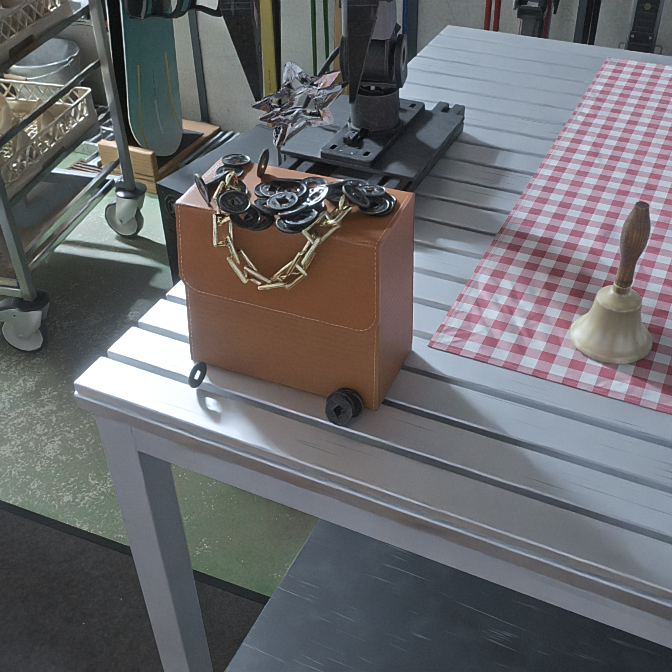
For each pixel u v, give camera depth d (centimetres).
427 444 80.4
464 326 93.5
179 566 107.8
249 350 86.3
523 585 76.3
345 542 147.8
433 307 97.5
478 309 95.7
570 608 75.3
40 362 222.8
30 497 188.2
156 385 87.6
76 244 264.9
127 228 265.0
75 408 209.3
